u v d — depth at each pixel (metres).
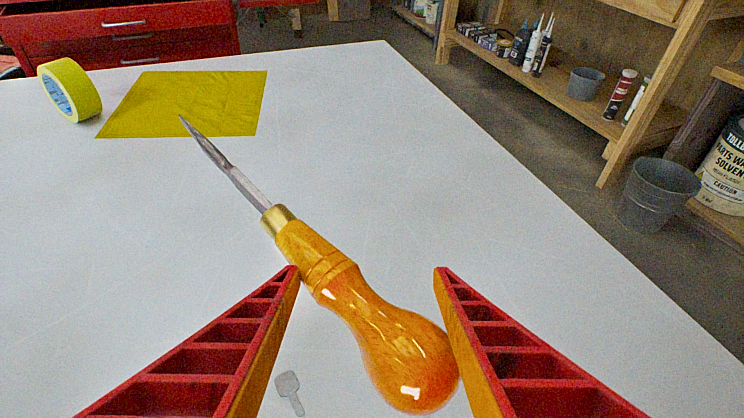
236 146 0.755
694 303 1.475
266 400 0.417
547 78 2.281
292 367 0.444
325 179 0.691
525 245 0.592
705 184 1.716
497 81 2.811
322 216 0.623
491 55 2.503
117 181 0.668
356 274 0.153
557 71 2.358
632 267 0.568
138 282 0.521
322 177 0.695
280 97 0.902
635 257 1.633
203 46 1.461
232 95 0.900
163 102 0.866
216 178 0.683
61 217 0.603
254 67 1.014
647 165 1.740
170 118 0.819
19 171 0.679
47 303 0.493
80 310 0.488
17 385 0.420
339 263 0.152
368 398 0.422
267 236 0.588
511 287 0.535
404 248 0.580
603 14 2.305
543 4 2.660
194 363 0.102
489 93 2.670
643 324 0.500
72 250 0.556
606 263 0.572
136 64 1.413
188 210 0.623
